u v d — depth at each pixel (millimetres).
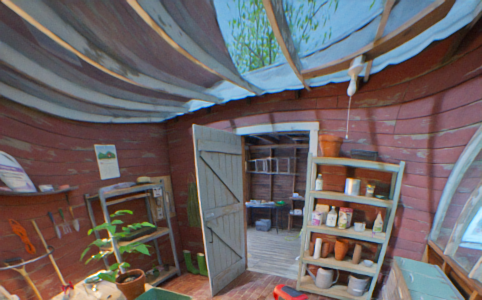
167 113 2403
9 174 1212
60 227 1723
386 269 2278
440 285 1208
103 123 1740
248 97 1799
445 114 1298
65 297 1007
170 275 3005
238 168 2339
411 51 1210
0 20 1254
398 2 1812
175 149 2656
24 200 1384
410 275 1341
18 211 1369
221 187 2173
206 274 3106
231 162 2184
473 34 1161
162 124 2417
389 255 2177
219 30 2715
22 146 1321
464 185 1438
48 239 1639
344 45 1879
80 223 1930
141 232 2431
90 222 2045
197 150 1682
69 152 1566
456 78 1224
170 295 936
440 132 1349
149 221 2850
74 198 1767
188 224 3337
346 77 1381
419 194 1671
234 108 2016
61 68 1428
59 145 1487
